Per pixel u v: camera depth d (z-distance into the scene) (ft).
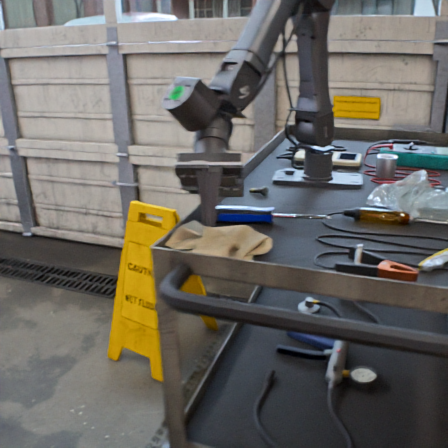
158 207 5.539
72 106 8.364
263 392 3.115
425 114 6.410
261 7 2.599
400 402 3.005
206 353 6.125
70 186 9.046
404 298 1.878
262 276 2.072
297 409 2.995
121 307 5.900
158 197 8.436
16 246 9.286
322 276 1.970
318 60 2.909
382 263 2.098
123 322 5.899
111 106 7.965
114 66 7.670
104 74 7.908
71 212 9.278
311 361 3.426
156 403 5.314
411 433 2.762
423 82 6.269
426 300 1.848
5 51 8.306
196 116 2.383
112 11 7.327
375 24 6.118
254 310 1.829
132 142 8.186
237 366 3.403
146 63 7.573
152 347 5.676
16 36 8.110
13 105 8.757
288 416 2.942
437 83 6.115
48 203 9.405
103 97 8.078
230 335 3.595
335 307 4.067
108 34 7.485
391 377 3.229
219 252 2.163
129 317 5.840
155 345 5.650
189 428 2.876
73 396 5.431
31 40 8.033
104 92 8.035
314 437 2.777
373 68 6.430
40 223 9.686
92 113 8.273
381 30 6.119
